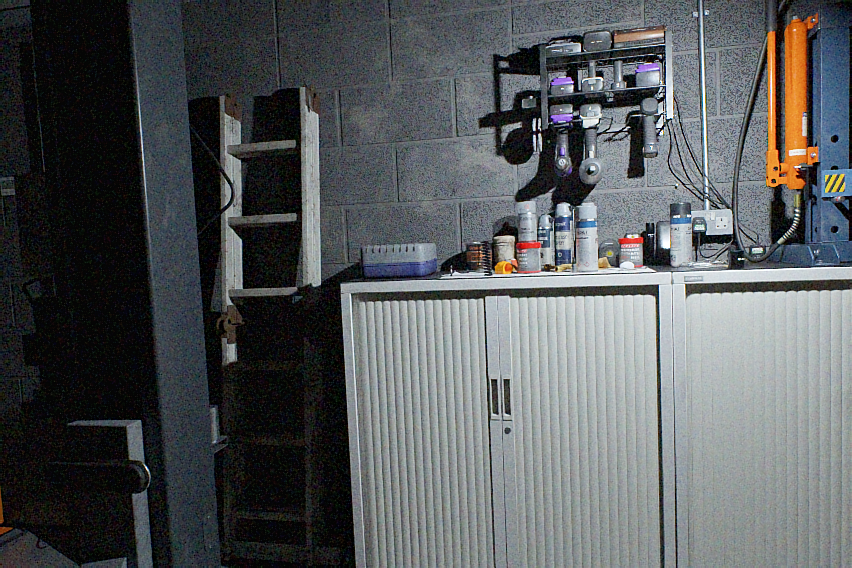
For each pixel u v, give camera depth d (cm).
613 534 196.3
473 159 244.1
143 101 165.1
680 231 201.5
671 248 204.3
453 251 248.8
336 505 268.8
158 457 170.1
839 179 186.5
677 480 189.3
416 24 244.6
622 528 195.6
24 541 275.6
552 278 192.5
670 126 227.5
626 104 230.3
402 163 250.4
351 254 258.2
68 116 179.4
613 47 211.2
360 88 251.6
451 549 208.6
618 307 190.4
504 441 201.2
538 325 196.3
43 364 182.0
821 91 186.8
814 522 183.3
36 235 175.3
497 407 202.0
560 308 194.2
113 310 176.1
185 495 178.0
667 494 190.2
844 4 183.1
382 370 208.6
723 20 220.9
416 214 250.9
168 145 174.8
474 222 245.9
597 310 191.9
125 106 163.6
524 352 197.8
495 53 239.0
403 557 212.6
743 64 220.7
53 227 171.5
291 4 255.0
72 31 181.6
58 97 169.7
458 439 204.8
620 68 213.4
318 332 248.9
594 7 229.8
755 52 219.6
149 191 166.5
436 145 246.8
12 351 299.2
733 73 221.6
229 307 249.8
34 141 287.0
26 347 185.8
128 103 163.4
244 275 269.6
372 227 255.3
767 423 183.9
